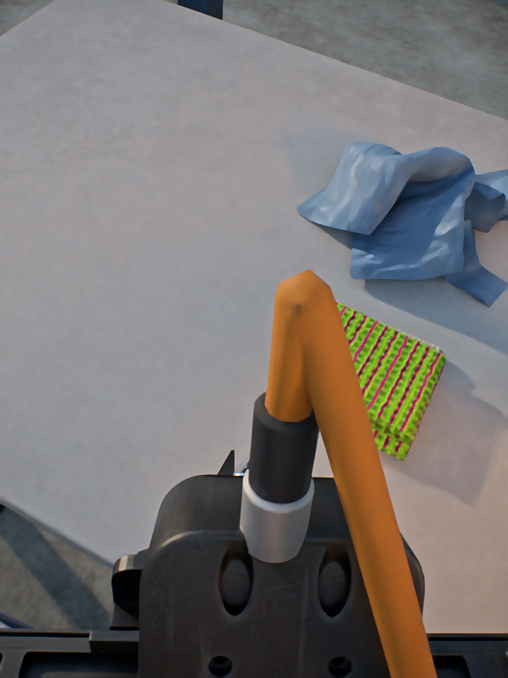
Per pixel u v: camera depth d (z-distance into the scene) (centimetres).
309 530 9.2
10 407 51.1
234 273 61.6
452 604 44.7
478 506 49.3
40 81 77.7
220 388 53.7
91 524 46.0
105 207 65.5
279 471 7.9
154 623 9.1
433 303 61.4
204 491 10.5
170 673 9.2
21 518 118.6
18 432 49.8
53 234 62.7
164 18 88.9
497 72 226.6
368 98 81.2
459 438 52.7
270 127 75.8
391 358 54.5
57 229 63.1
